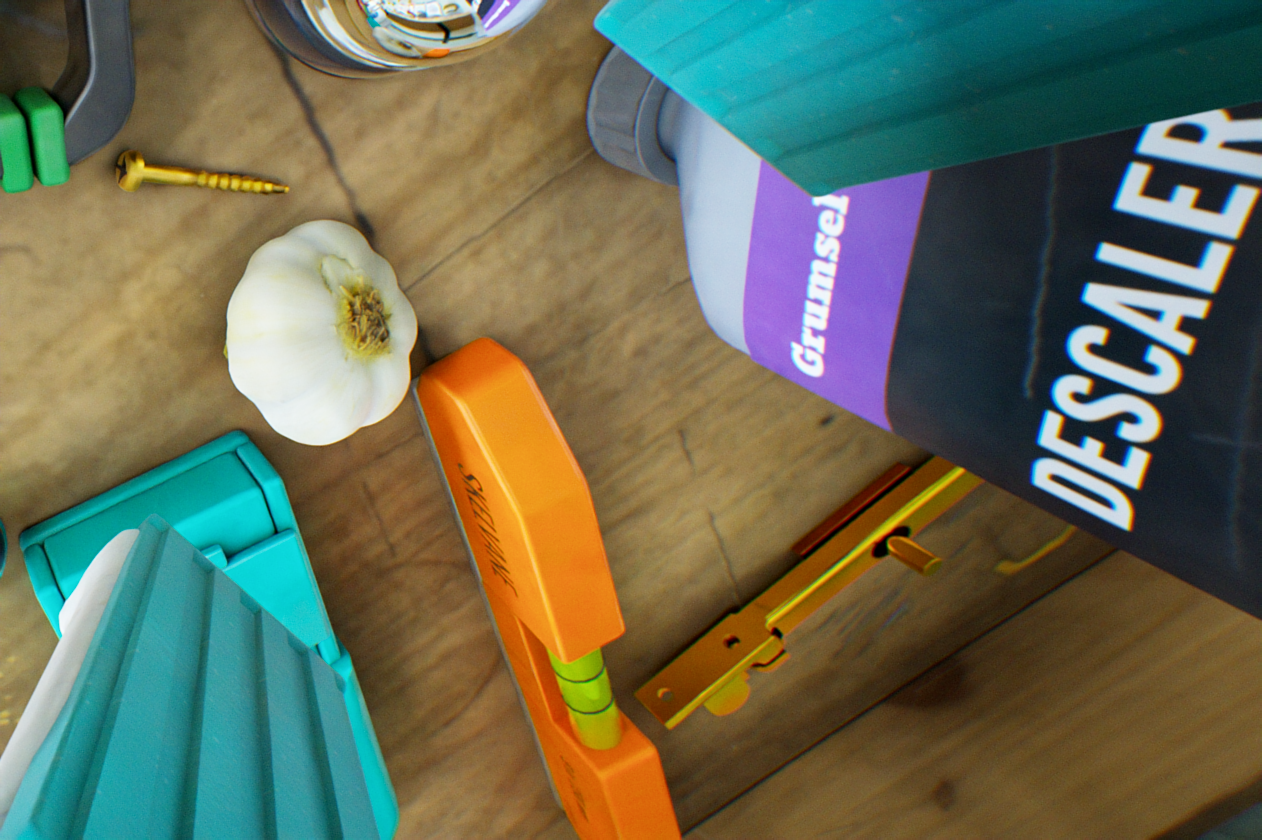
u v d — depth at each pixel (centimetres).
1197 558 14.9
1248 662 35.6
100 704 5.6
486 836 37.6
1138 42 5.6
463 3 18.3
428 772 35.1
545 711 32.0
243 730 6.8
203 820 5.2
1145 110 6.0
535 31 23.6
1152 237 14.0
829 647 37.9
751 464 32.3
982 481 33.4
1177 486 14.7
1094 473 15.7
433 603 31.4
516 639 30.6
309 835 6.0
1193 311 13.9
